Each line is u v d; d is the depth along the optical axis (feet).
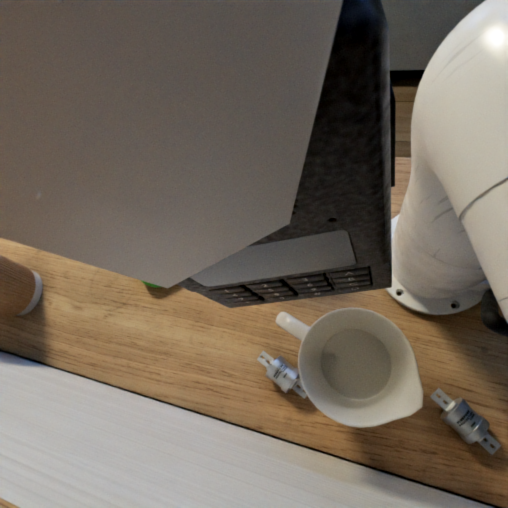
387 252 0.274
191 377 1.485
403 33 4.040
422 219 0.800
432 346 1.281
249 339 1.465
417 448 1.207
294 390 1.312
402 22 3.915
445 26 3.851
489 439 1.118
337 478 1.064
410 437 1.221
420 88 0.608
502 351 1.220
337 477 1.072
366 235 0.235
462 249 0.783
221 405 1.420
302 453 1.233
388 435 1.240
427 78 0.583
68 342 1.691
